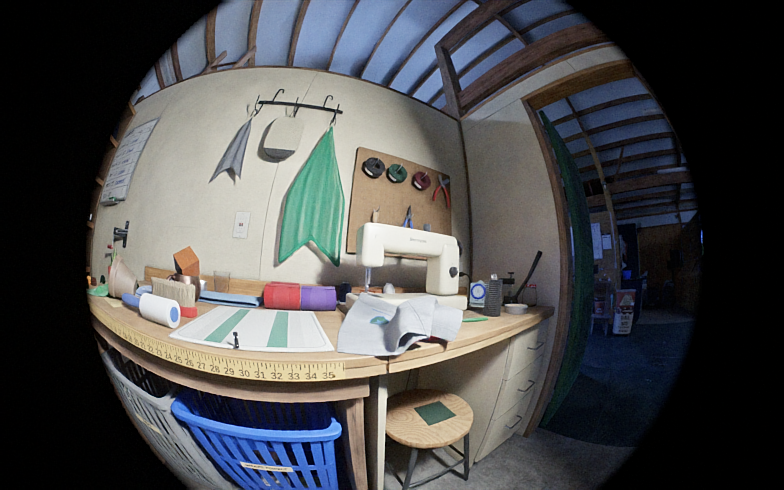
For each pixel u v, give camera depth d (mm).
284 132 678
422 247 639
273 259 720
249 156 661
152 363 97
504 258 986
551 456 338
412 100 1118
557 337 637
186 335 164
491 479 360
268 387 221
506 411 515
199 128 485
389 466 420
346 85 891
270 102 675
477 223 1184
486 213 1117
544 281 751
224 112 552
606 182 2145
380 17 1069
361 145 926
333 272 838
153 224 388
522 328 491
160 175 383
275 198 729
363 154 901
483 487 324
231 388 188
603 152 2362
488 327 442
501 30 1091
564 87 480
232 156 576
